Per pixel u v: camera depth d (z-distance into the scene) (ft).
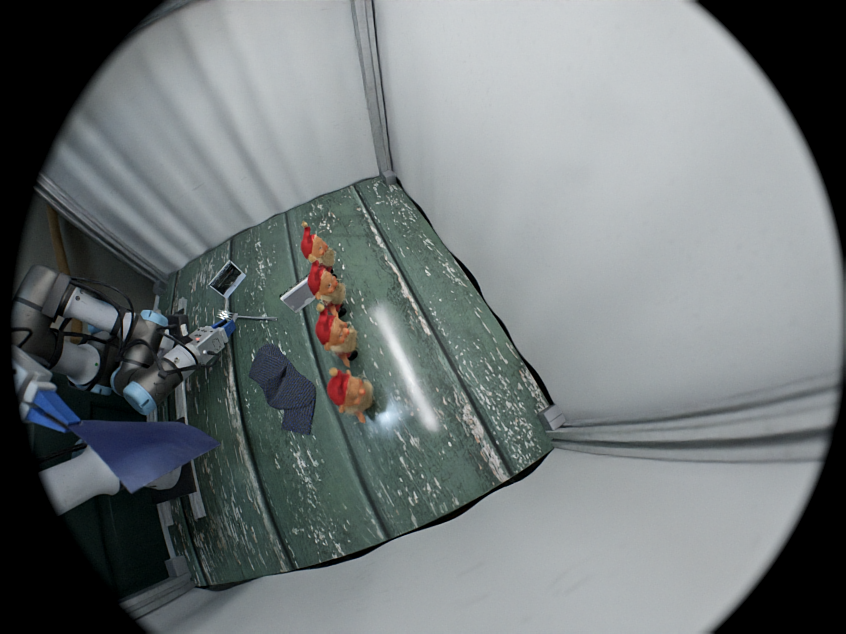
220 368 1.531
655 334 0.628
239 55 0.911
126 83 0.560
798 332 0.207
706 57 0.166
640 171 0.456
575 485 0.837
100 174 0.842
